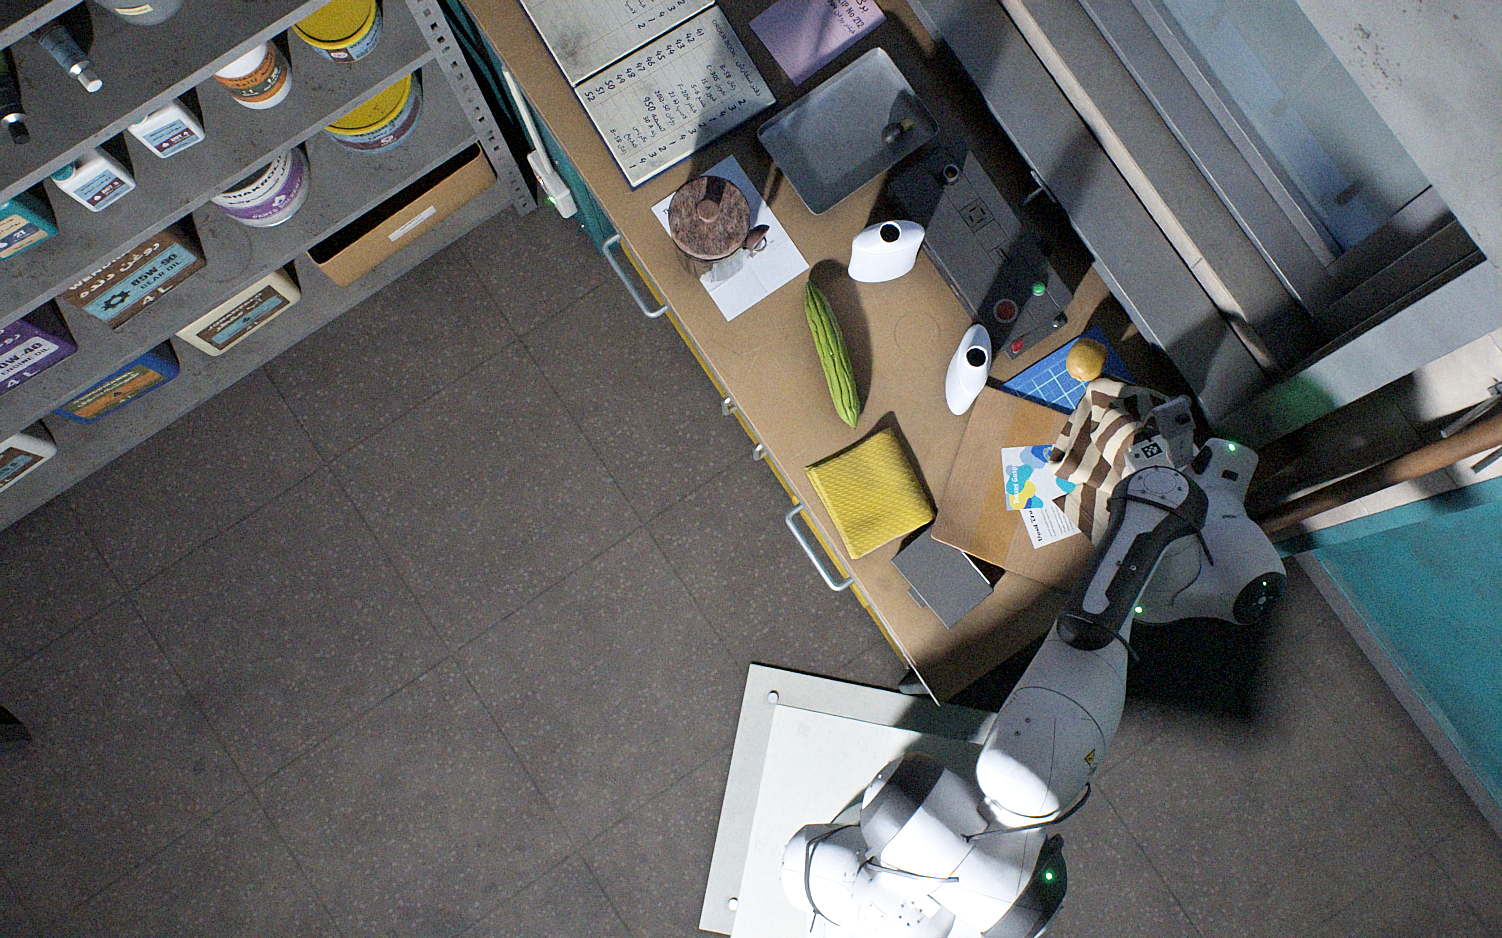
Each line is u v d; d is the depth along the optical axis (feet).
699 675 10.919
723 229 7.579
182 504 11.036
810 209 8.049
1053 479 7.905
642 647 10.939
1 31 6.292
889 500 7.884
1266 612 6.789
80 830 10.803
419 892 10.762
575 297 11.199
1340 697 10.917
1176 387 7.984
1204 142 7.673
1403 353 5.684
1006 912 6.104
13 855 10.786
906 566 7.827
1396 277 6.683
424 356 11.151
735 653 10.936
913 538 7.900
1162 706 10.907
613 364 11.149
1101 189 7.924
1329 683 10.927
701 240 7.573
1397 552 9.562
